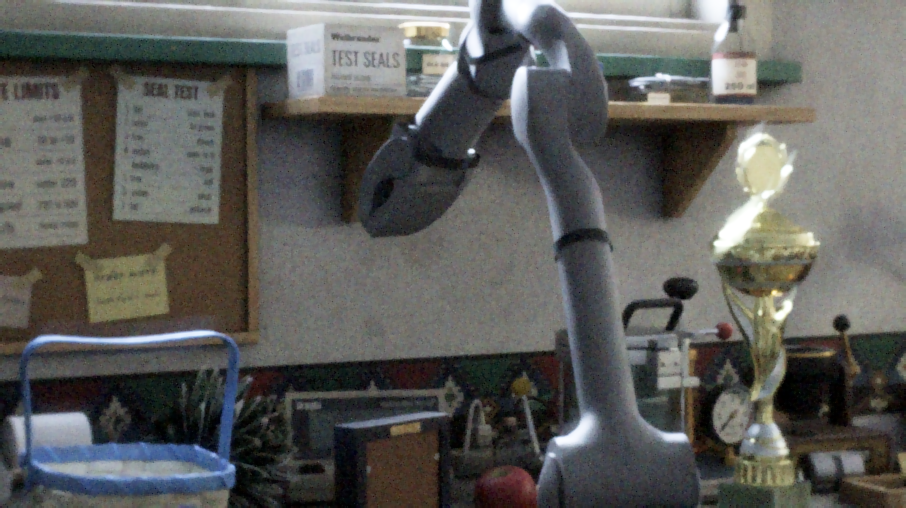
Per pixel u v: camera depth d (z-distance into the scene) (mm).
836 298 2626
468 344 2329
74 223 2060
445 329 2312
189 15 2121
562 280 1426
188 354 2143
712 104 2509
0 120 2016
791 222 1908
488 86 1729
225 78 2143
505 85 1729
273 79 2187
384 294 2268
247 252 2162
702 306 2509
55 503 1529
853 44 2630
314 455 2082
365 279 2254
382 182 1824
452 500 2068
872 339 2662
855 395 2649
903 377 2693
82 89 2062
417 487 1729
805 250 1883
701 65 2443
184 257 2127
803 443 2151
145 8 2095
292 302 2207
